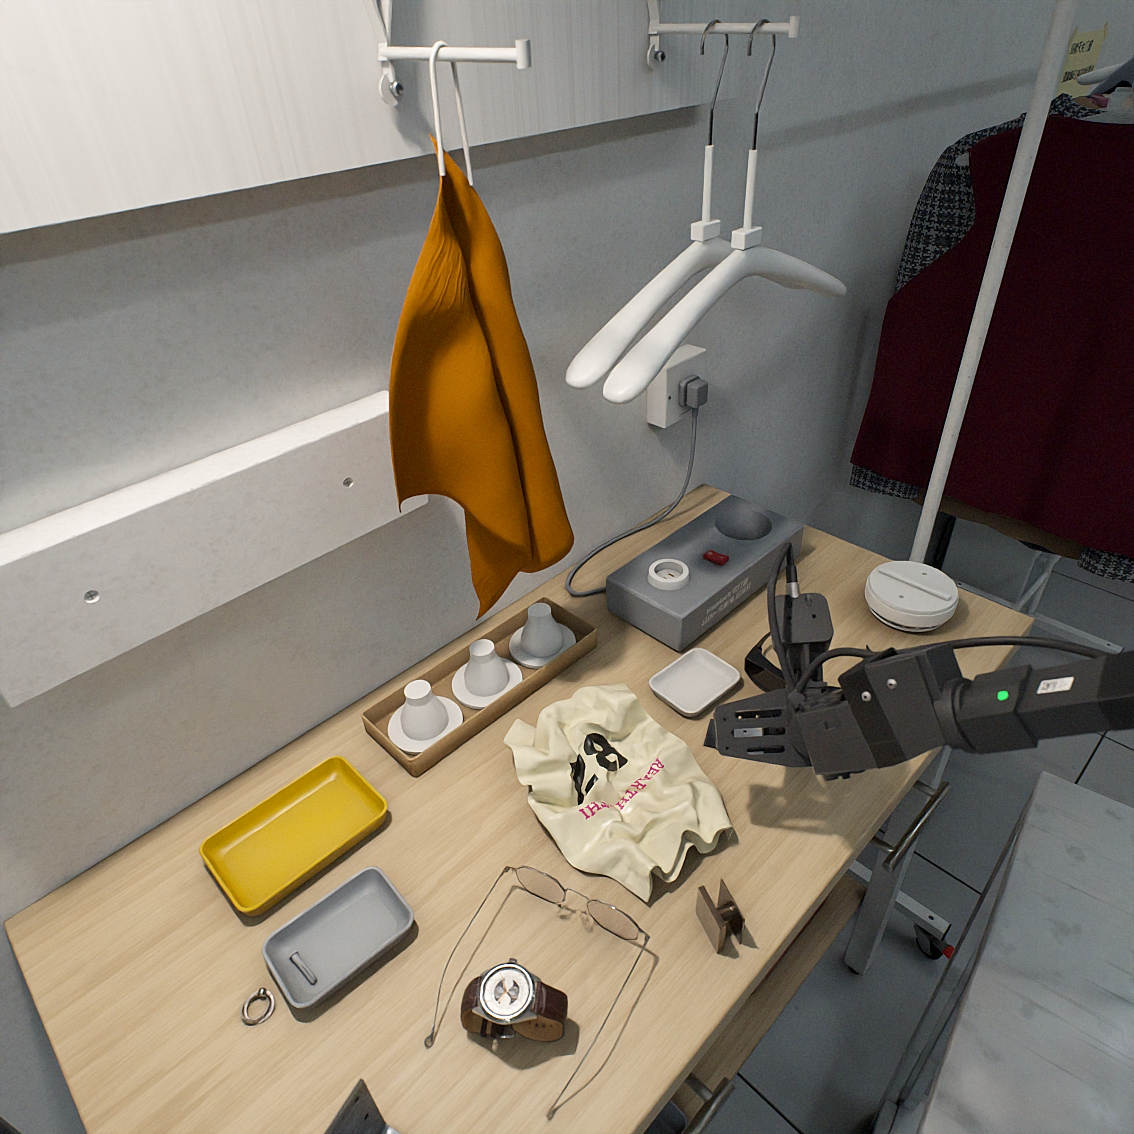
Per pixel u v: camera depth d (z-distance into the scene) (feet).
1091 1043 1.814
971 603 3.133
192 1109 1.802
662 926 2.105
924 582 3.040
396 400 2.038
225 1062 1.880
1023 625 3.013
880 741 1.635
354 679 2.805
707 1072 3.646
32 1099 2.530
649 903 2.160
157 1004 1.998
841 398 4.782
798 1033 4.424
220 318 1.973
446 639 3.073
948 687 1.536
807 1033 4.422
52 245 1.666
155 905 2.222
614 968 2.019
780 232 3.598
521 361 2.128
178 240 1.834
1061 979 1.932
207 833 2.411
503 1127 1.745
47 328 1.719
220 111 1.648
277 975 1.979
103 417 1.872
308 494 2.193
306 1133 1.753
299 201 1.997
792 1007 4.539
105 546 1.853
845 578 3.302
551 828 2.276
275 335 2.092
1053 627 6.650
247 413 2.123
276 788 2.540
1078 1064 1.780
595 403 3.146
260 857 2.319
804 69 3.246
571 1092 1.795
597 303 2.924
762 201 3.404
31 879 2.218
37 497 1.839
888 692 1.611
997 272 2.773
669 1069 1.824
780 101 3.218
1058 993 1.906
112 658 1.976
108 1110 1.808
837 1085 4.207
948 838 5.385
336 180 2.043
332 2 1.718
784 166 3.416
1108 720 1.307
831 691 2.140
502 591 2.621
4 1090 2.439
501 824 2.389
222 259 1.921
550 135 2.469
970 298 3.806
